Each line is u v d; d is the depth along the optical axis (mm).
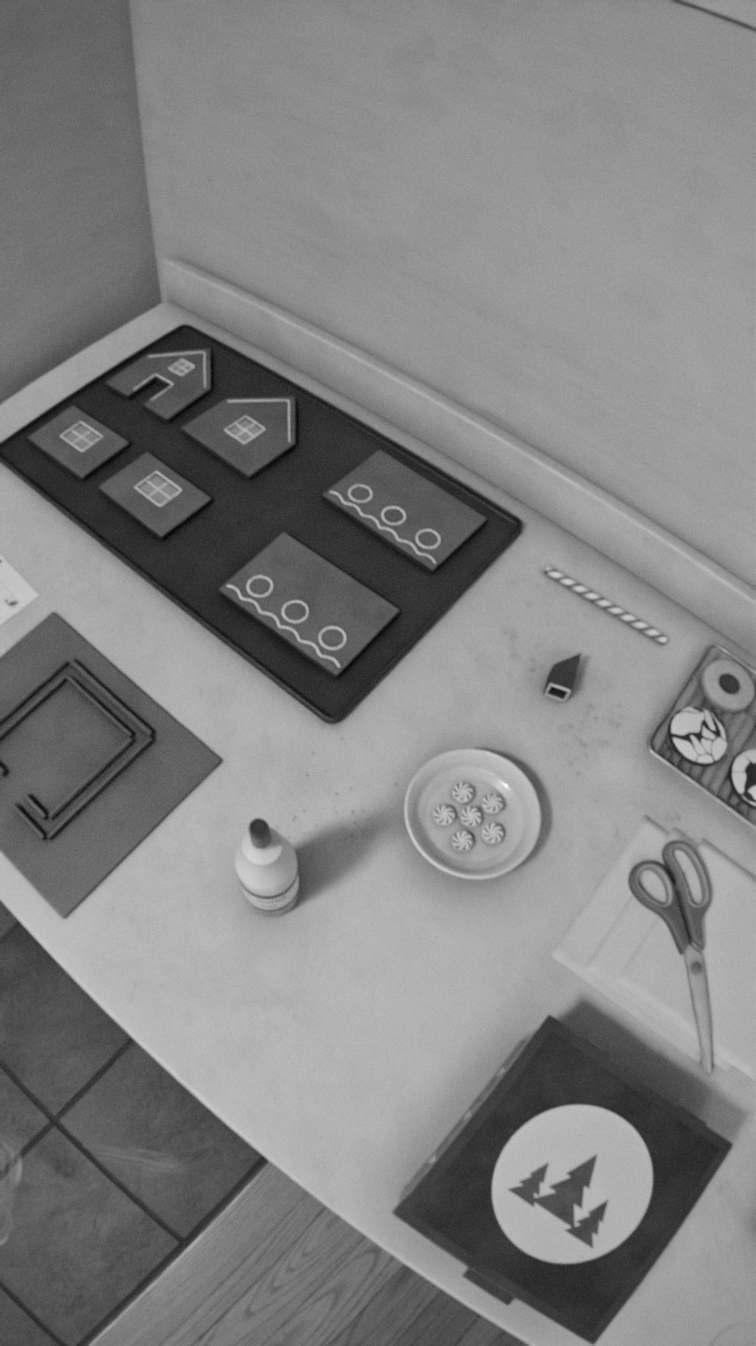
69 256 934
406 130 665
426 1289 1055
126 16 729
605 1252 458
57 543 829
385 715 747
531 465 847
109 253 986
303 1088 573
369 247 808
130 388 946
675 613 832
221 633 777
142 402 945
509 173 636
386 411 942
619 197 586
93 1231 1065
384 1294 1048
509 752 735
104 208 925
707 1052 590
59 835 661
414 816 681
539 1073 529
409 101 638
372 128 686
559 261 673
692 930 643
